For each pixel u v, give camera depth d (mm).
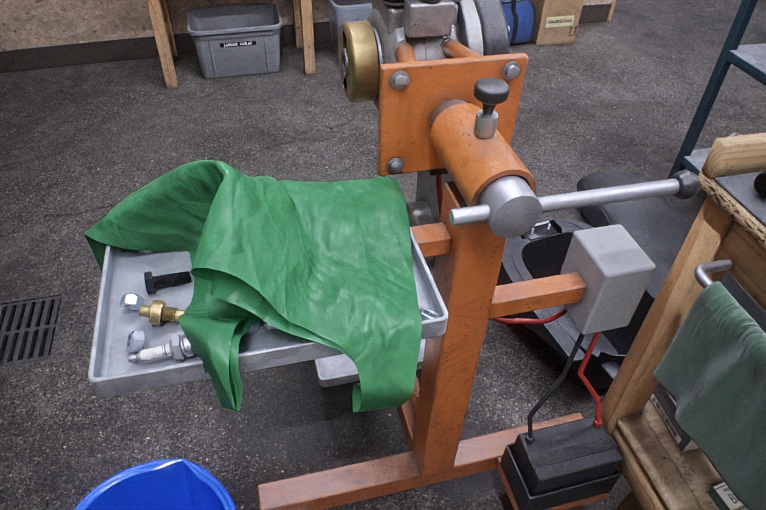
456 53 687
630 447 895
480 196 548
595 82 2516
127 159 2001
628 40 2880
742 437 587
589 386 908
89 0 2382
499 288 752
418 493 1151
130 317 532
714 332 602
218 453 1205
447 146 599
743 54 1571
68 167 1960
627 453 905
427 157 694
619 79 2546
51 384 1318
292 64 2578
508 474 981
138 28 2509
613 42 2855
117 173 1938
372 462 1014
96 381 457
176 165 1978
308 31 2375
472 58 625
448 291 677
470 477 1178
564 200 546
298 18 2610
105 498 881
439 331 523
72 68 2525
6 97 2324
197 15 2488
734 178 626
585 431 944
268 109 2274
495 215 526
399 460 1018
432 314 532
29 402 1281
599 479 929
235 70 2456
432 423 872
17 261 1615
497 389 1337
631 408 898
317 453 1211
